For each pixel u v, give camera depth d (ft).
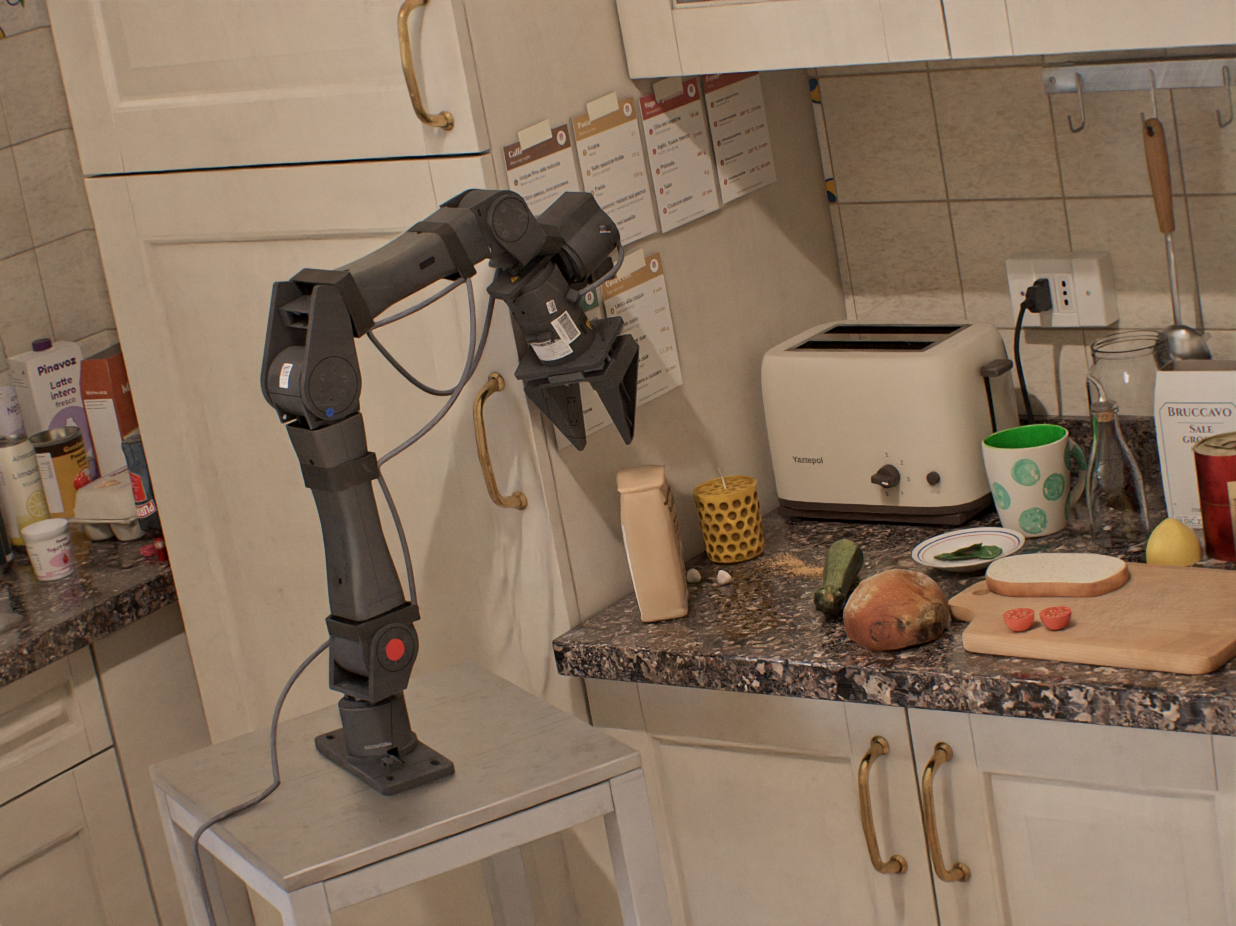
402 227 9.787
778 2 9.573
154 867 11.597
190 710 11.733
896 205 10.876
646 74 9.999
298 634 10.780
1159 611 8.875
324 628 10.682
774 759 9.591
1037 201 10.500
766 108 10.715
